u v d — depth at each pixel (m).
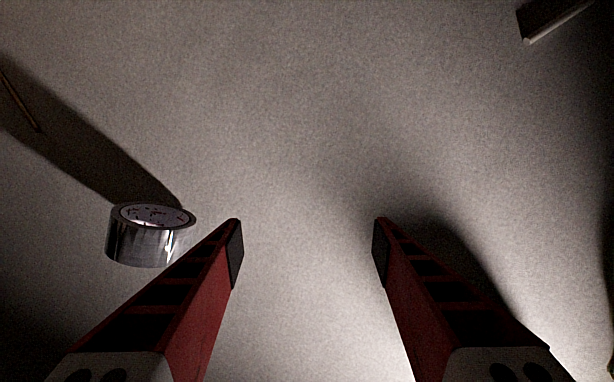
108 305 0.452
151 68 0.385
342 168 0.374
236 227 0.114
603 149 0.335
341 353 0.416
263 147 0.383
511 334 0.065
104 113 0.403
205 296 0.081
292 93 0.368
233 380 0.445
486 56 0.334
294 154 0.379
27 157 0.429
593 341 0.370
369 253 0.388
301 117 0.371
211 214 0.407
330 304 0.406
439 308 0.070
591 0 0.306
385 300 0.395
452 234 0.370
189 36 0.372
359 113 0.361
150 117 0.396
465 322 0.071
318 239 0.393
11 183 0.439
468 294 0.077
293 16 0.353
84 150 0.415
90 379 0.053
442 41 0.338
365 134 0.364
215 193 0.401
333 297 0.404
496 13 0.326
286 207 0.392
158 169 0.406
